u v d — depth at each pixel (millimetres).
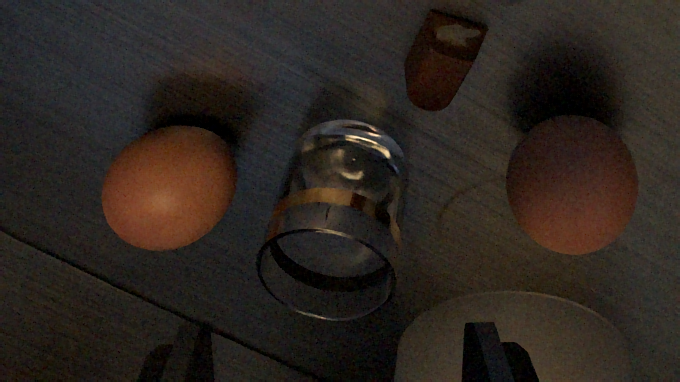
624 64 282
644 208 325
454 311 375
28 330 379
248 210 363
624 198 273
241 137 334
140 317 412
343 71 304
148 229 311
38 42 317
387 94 308
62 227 393
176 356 193
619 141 277
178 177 305
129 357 397
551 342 351
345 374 438
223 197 316
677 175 311
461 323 368
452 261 364
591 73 287
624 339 382
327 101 315
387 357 421
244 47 304
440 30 276
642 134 301
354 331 410
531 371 192
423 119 313
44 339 380
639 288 357
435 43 272
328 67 304
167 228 311
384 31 289
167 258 395
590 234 276
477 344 196
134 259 400
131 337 403
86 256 405
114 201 313
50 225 393
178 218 309
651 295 359
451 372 352
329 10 287
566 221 273
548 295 368
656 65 280
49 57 322
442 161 326
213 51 307
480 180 329
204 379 201
